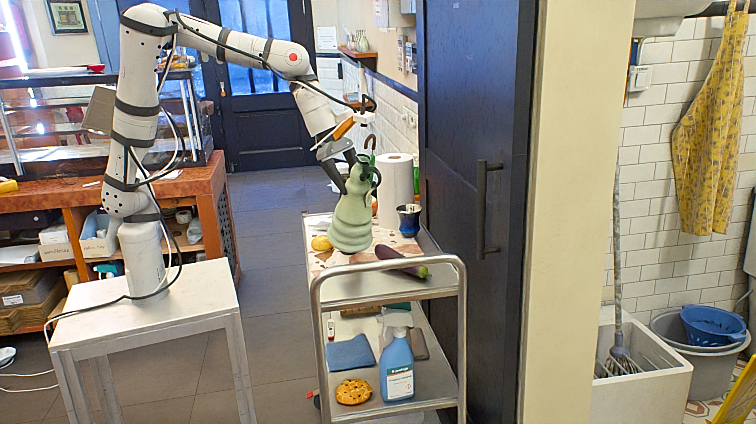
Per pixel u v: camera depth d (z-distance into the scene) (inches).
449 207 71.04
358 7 146.26
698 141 79.69
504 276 52.89
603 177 49.94
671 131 80.39
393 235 67.09
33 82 98.87
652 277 88.92
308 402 88.18
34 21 180.61
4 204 96.08
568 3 43.94
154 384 94.76
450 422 81.50
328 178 212.43
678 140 80.50
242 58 46.00
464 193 62.80
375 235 67.36
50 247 101.29
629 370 80.13
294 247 148.84
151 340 51.45
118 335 50.11
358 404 58.31
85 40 196.93
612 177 50.11
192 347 104.93
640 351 82.59
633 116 78.47
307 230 70.07
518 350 56.64
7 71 174.36
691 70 77.64
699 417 81.56
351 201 48.49
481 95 55.11
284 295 122.94
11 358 104.71
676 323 91.05
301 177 215.58
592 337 56.08
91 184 99.65
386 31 110.65
